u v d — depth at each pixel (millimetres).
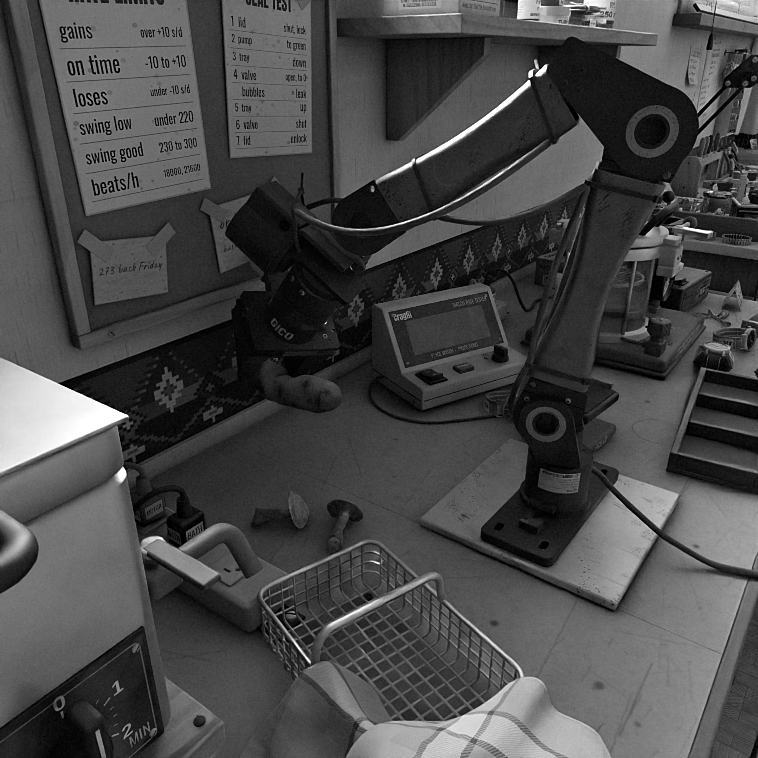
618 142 517
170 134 672
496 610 588
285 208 649
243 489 754
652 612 586
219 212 746
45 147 573
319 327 705
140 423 746
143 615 333
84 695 312
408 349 944
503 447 816
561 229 1108
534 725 366
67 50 572
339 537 652
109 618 315
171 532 602
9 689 281
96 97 602
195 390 799
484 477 757
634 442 849
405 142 1016
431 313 973
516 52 1222
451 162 570
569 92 513
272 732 448
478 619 578
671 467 784
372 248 625
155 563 376
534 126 539
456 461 807
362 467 795
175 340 757
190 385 791
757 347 1133
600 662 537
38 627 285
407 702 492
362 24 808
